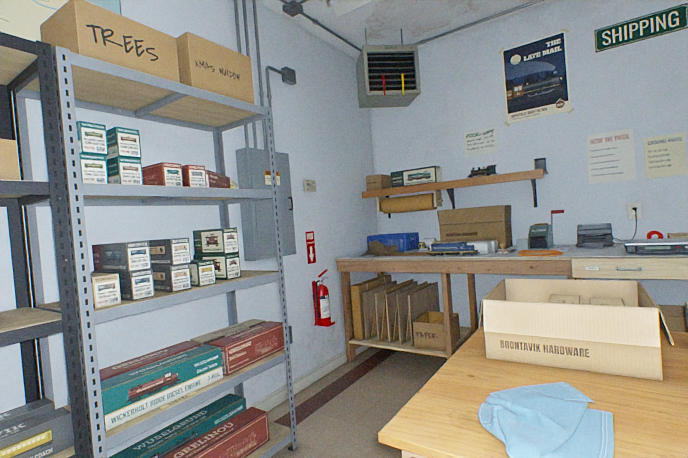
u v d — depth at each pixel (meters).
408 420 0.726
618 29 2.578
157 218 1.885
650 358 0.814
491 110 3.082
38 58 1.139
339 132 3.269
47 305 1.426
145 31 1.477
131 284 1.379
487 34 3.063
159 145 1.912
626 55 2.565
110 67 1.311
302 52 2.901
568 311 0.886
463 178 3.247
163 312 1.887
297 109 2.819
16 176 1.164
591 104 2.695
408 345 2.905
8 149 1.151
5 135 1.407
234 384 1.680
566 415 0.687
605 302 1.063
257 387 2.368
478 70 3.120
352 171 3.413
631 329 0.817
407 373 2.835
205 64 1.686
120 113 1.752
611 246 2.471
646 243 2.031
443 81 3.293
